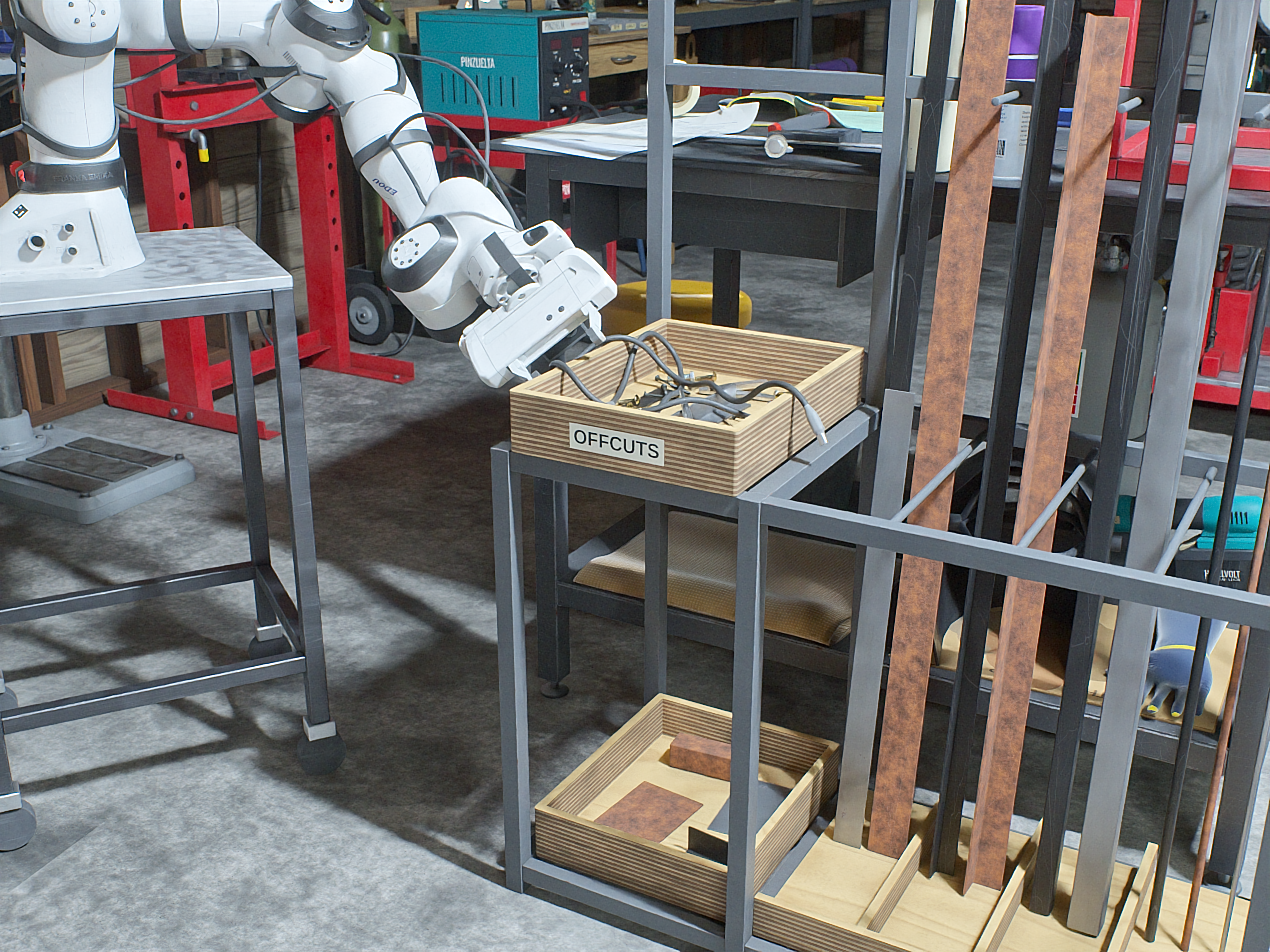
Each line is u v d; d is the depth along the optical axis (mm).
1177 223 1645
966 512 1988
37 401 3623
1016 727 1743
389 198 1944
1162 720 1873
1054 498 1543
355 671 2438
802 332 4504
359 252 4612
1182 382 1544
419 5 4790
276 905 1853
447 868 1927
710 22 5454
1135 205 1628
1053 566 1369
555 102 3906
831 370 1703
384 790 2101
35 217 1831
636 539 2417
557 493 2227
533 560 2869
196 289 1819
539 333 1731
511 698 1773
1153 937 1701
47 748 2207
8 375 3257
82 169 1834
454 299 1836
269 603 2382
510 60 3896
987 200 1643
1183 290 1527
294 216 4447
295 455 1949
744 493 1531
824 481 2456
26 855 1948
